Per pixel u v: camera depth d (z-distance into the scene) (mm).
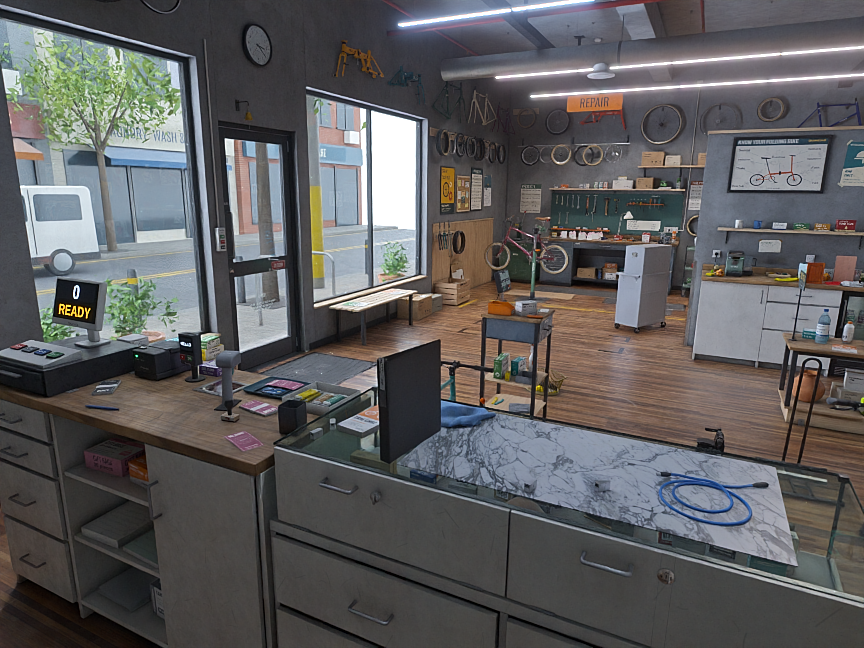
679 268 10181
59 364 2135
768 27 5546
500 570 1346
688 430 4148
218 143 4692
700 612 1147
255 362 5482
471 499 1351
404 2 6821
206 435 1777
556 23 7590
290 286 5825
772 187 5798
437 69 8070
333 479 1531
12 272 3402
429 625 1449
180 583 1879
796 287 5379
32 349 2222
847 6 6775
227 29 4645
